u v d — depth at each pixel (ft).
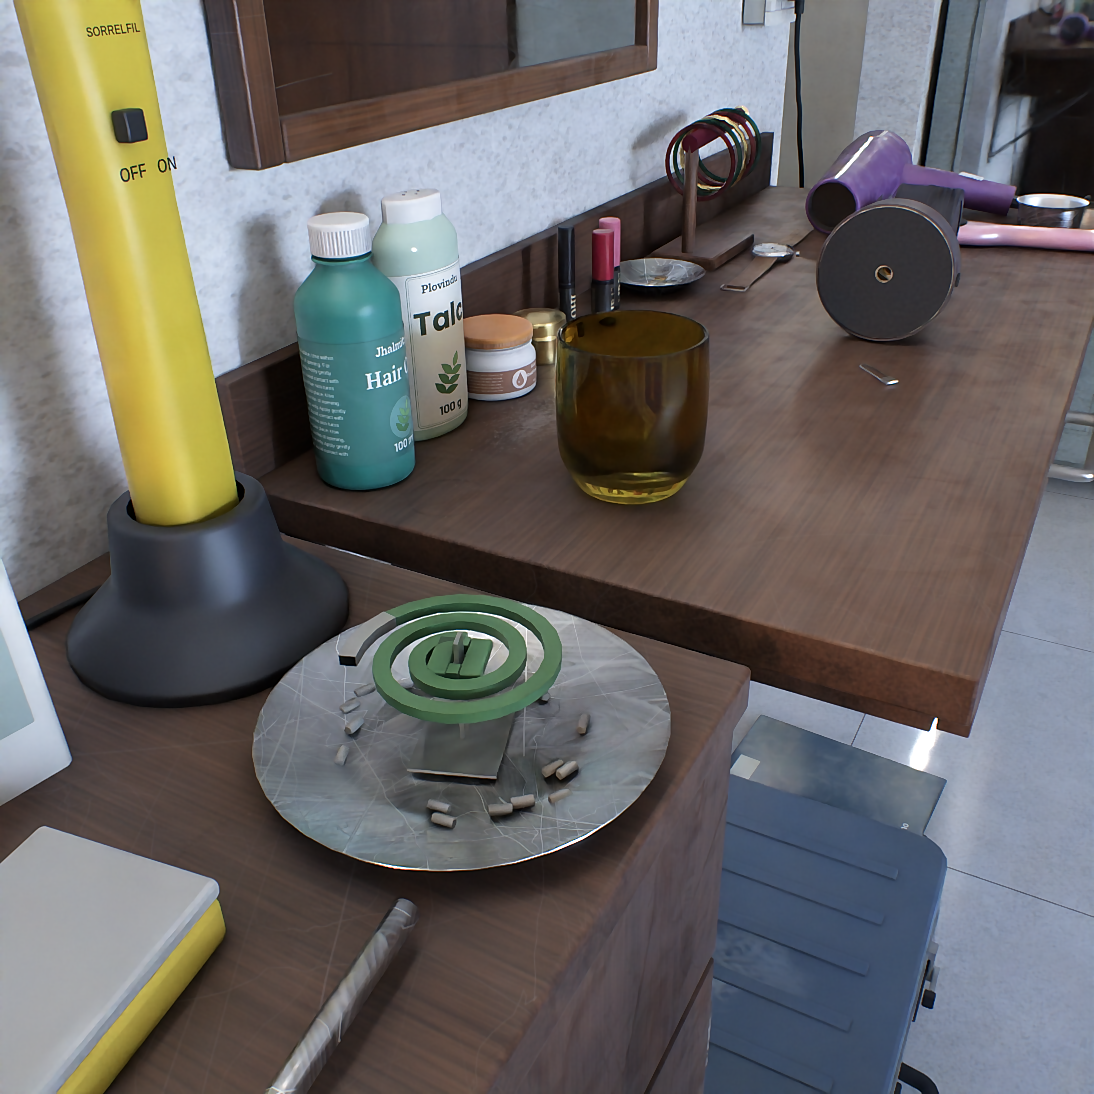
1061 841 4.586
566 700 1.324
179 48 1.625
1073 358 2.361
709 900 1.533
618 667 1.335
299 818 1.107
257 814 1.173
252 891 1.076
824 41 12.632
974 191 3.537
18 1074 0.820
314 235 1.690
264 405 1.892
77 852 1.023
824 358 2.402
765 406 2.163
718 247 3.145
